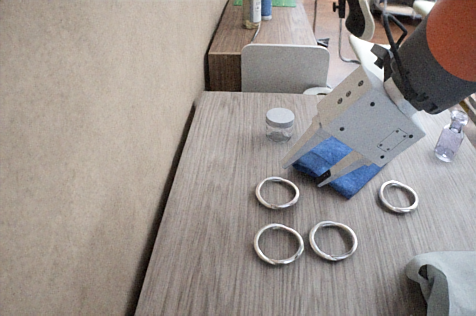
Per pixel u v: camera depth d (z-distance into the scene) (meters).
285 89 0.964
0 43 0.186
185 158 0.641
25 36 0.211
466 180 0.559
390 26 3.562
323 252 0.466
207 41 0.995
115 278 0.390
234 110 0.766
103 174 0.359
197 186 0.582
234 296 0.420
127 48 0.405
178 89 0.679
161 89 0.563
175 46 0.635
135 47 0.432
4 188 0.200
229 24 1.136
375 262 0.445
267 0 1.110
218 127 0.716
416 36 0.341
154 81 0.523
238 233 0.501
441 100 0.338
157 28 0.517
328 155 0.587
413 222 0.495
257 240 0.478
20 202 0.218
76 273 0.297
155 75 0.526
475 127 1.958
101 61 0.338
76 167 0.301
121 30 0.381
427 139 0.662
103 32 0.335
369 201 0.537
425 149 0.636
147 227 0.515
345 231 0.493
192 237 0.498
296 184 0.577
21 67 0.211
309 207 0.535
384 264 0.441
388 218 0.506
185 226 0.515
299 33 1.051
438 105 0.346
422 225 0.488
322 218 0.516
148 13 0.469
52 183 0.261
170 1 0.576
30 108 0.227
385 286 0.414
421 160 0.610
